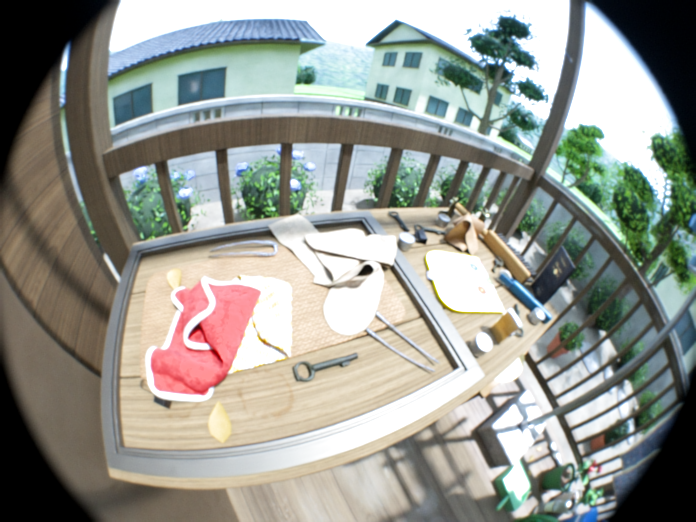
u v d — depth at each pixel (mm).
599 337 1897
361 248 413
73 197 233
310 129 394
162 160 302
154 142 268
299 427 205
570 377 1438
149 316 243
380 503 538
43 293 132
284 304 288
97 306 341
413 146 503
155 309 254
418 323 330
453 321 342
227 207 448
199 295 246
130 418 142
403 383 261
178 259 332
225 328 228
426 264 426
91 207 242
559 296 2361
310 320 302
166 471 113
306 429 205
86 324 277
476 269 438
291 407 220
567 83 404
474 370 270
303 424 208
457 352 289
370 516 492
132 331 221
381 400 242
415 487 592
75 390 115
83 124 129
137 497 106
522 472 573
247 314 261
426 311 333
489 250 518
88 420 114
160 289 279
